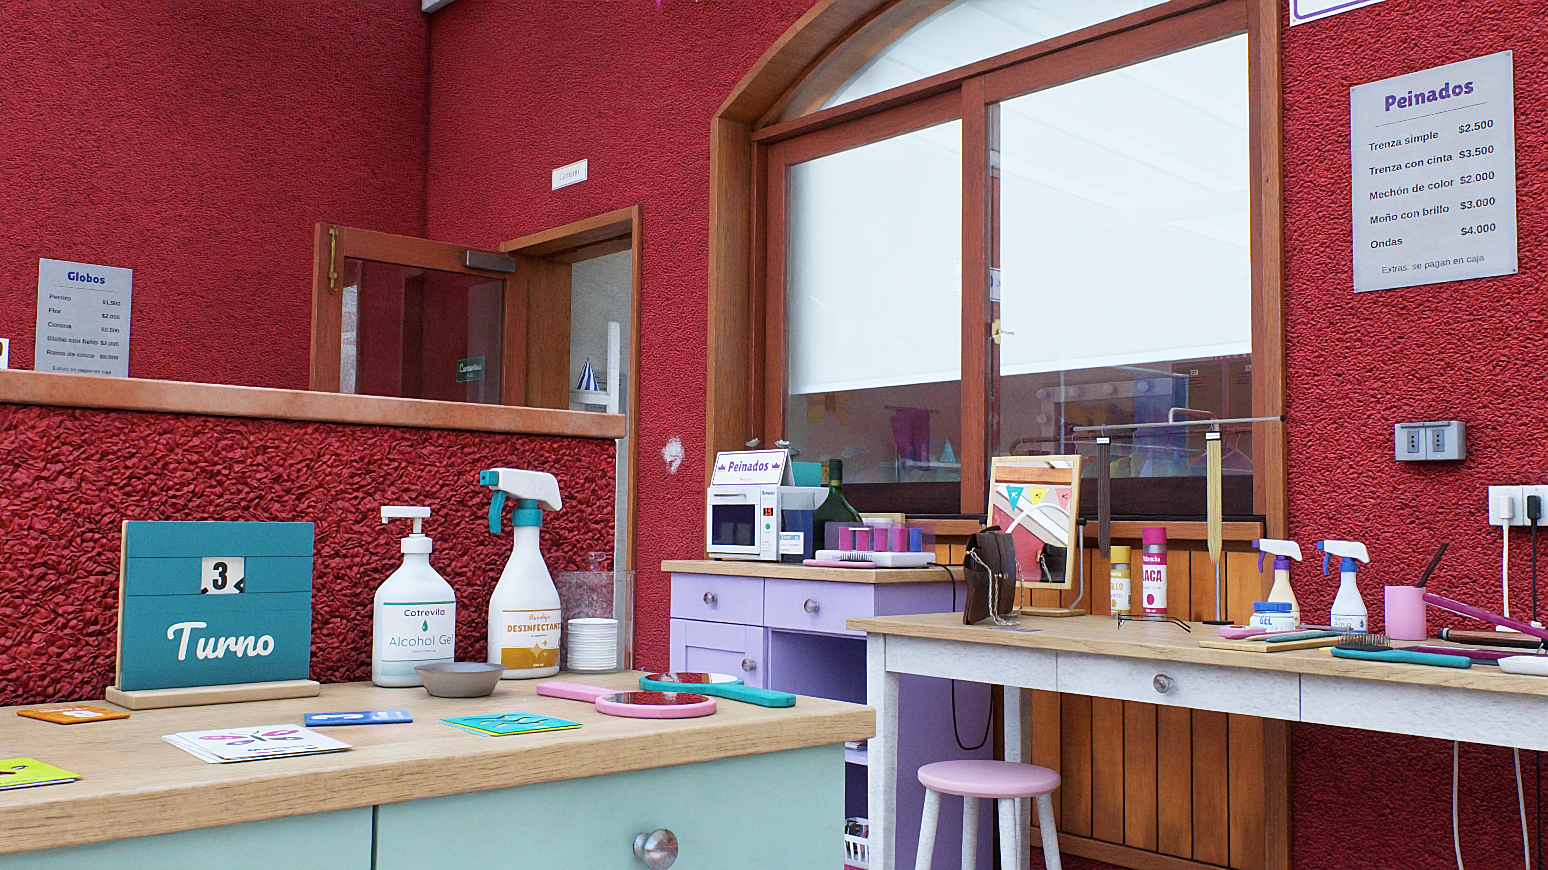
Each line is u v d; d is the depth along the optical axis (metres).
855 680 3.775
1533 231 2.688
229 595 1.284
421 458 1.508
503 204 5.688
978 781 2.803
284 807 0.917
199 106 5.565
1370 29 2.956
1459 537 2.762
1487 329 2.742
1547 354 2.657
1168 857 3.186
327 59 5.932
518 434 1.592
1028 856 3.332
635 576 4.855
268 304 5.716
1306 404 3.019
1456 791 2.666
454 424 1.527
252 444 1.386
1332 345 2.982
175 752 0.991
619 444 6.854
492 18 5.841
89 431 1.286
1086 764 3.382
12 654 1.236
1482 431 2.739
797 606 3.482
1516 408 2.694
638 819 1.129
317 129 5.889
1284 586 2.856
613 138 5.106
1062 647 2.624
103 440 1.294
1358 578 2.912
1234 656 2.356
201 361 5.527
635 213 4.936
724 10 4.646
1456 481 2.772
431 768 0.988
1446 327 2.803
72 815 0.832
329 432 1.440
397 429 1.491
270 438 1.399
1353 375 2.943
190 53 5.550
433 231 6.140
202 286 5.542
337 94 5.955
